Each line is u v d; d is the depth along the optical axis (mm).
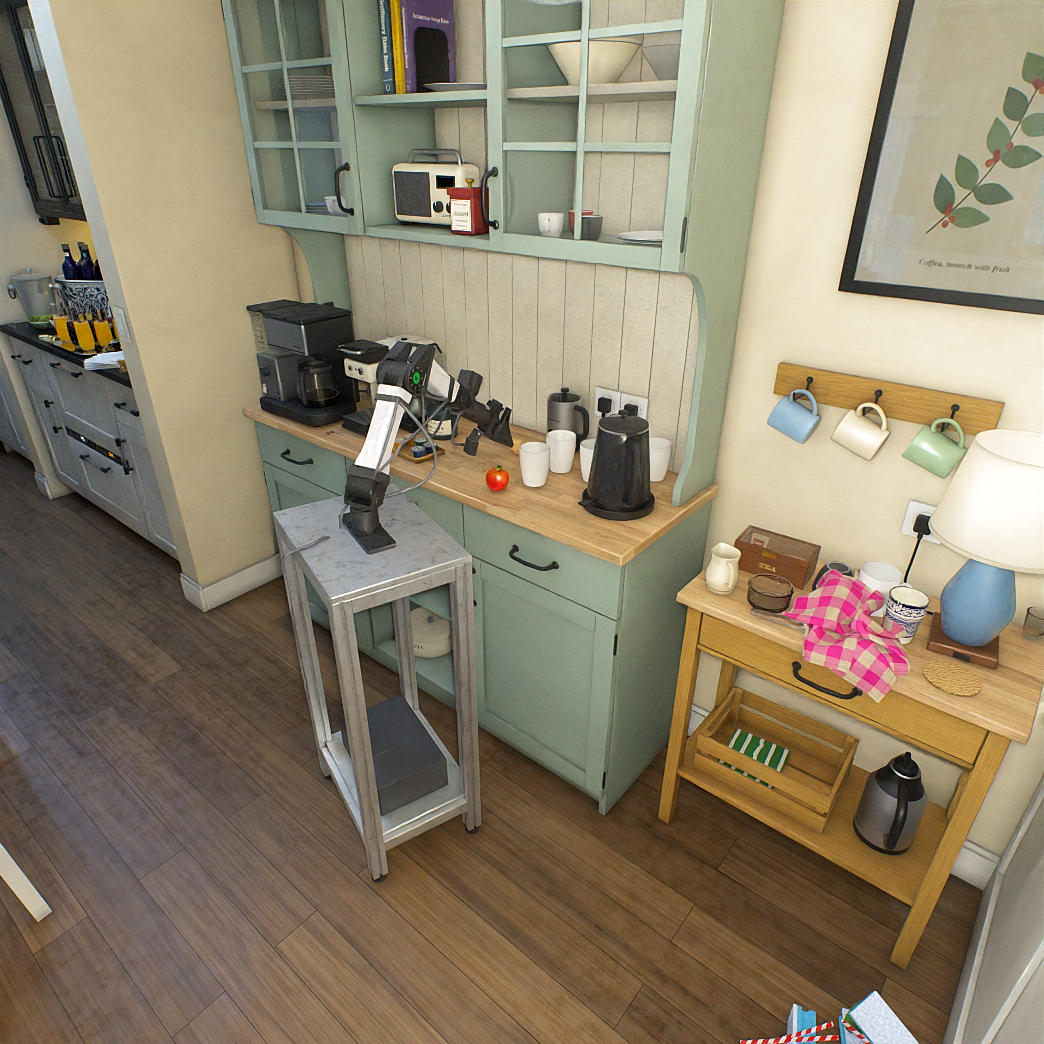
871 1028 1421
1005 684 1357
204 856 1898
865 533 1684
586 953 1674
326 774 2108
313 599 2666
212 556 2846
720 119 1326
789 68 1430
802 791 1694
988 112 1249
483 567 1913
